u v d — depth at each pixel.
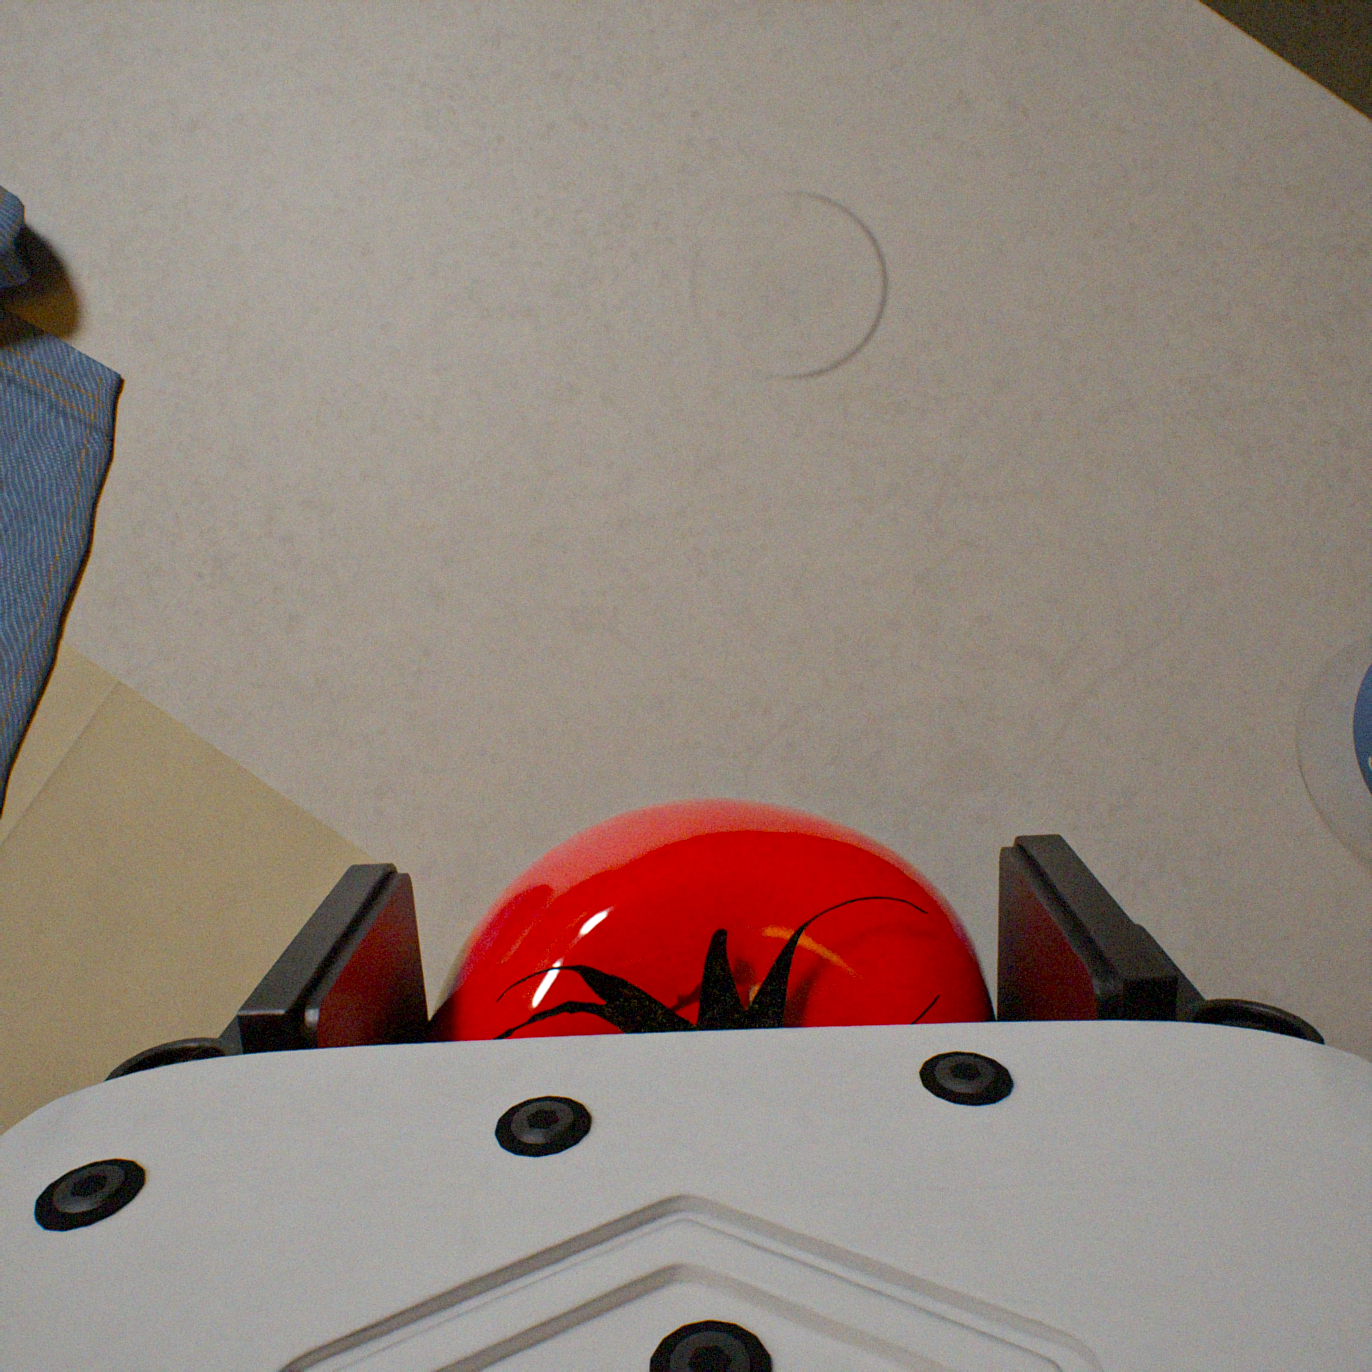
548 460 0.335
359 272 0.343
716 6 0.349
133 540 0.336
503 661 0.329
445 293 0.342
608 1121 0.069
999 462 0.331
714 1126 0.068
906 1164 0.064
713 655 0.327
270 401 0.339
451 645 0.330
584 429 0.336
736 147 0.344
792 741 0.324
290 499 0.336
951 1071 0.071
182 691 0.331
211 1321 0.056
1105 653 0.324
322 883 0.323
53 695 0.331
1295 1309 0.053
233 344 0.342
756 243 0.340
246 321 0.342
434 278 0.342
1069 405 0.332
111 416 0.339
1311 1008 0.312
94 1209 0.065
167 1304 0.057
